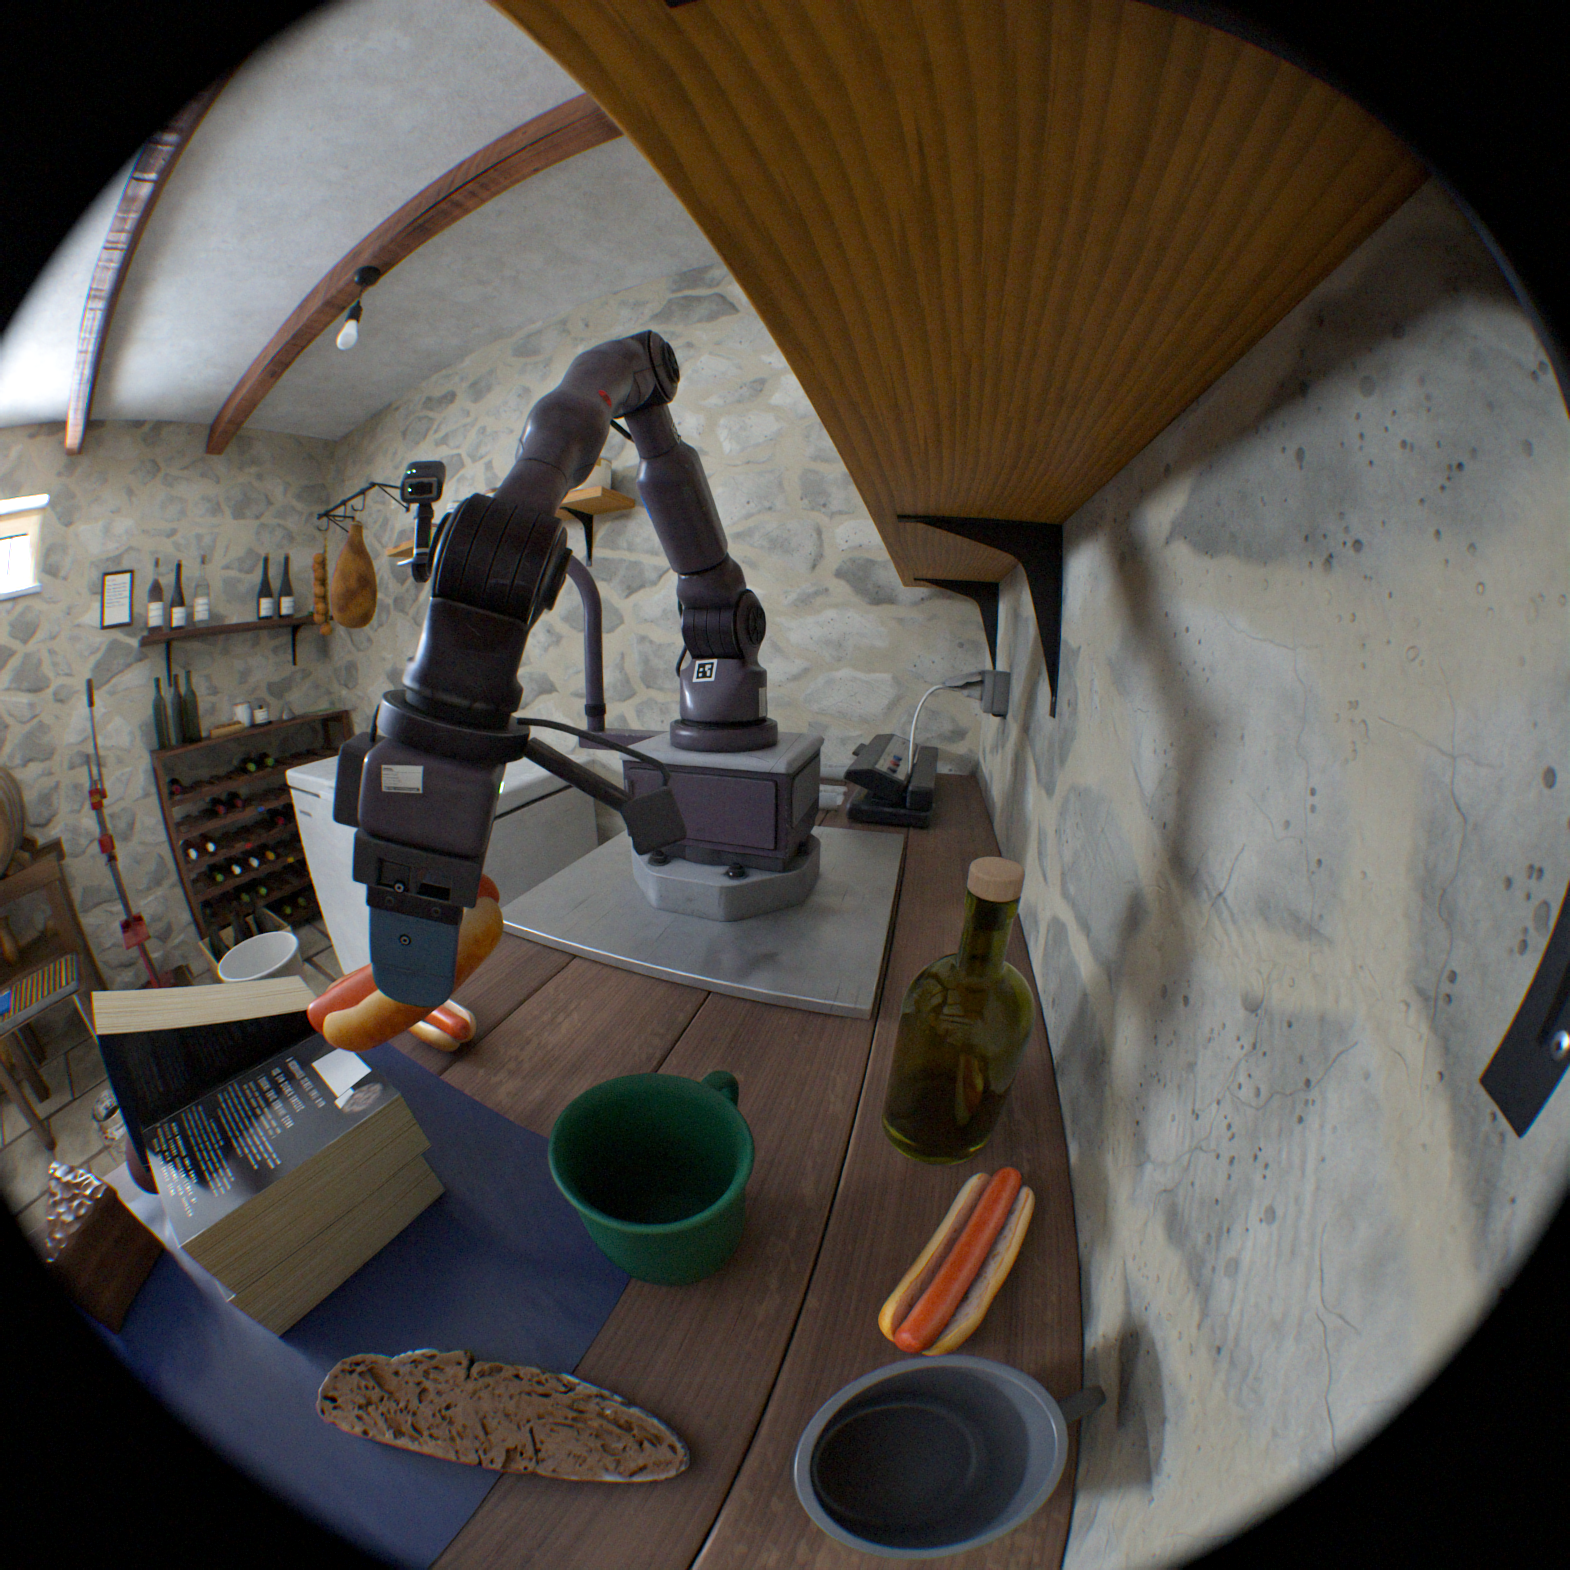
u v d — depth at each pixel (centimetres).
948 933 55.0
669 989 45.2
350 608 145.9
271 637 161.6
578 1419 8.3
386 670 180.3
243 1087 14.3
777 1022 41.3
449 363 138.0
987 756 107.2
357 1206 14.2
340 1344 7.0
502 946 49.2
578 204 72.3
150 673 98.9
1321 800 10.7
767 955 48.8
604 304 120.1
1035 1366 11.1
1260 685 14.6
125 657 84.5
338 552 178.6
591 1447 6.8
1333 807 10.0
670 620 139.3
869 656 127.0
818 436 116.7
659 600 138.8
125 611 80.0
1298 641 11.9
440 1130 25.0
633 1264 15.4
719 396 120.2
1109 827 32.0
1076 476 30.9
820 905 58.8
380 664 180.9
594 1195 19.9
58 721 52.4
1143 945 23.6
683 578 51.7
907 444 30.1
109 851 69.7
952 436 27.8
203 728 130.1
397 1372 6.9
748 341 113.8
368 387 132.7
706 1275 17.1
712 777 55.4
